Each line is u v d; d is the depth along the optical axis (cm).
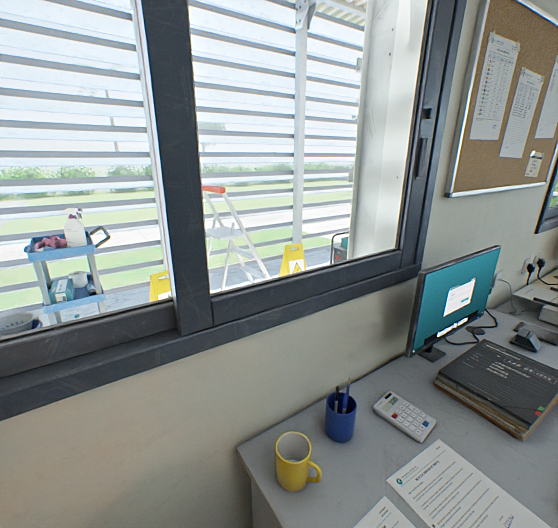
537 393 85.1
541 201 154.8
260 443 77.9
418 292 85.9
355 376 102.6
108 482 61.8
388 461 73.0
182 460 71.0
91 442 57.4
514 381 89.7
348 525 60.2
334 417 75.8
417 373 103.1
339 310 87.8
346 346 94.7
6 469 50.6
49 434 52.8
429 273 84.8
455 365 96.8
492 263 108.0
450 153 97.3
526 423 76.7
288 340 79.5
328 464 72.3
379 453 75.0
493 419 82.6
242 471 84.0
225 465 79.6
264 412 82.2
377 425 82.9
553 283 176.4
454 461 72.8
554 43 112.0
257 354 74.8
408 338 91.5
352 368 100.1
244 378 74.7
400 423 81.7
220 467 78.7
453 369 94.9
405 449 76.0
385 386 97.3
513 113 109.8
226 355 69.6
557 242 190.4
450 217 108.4
